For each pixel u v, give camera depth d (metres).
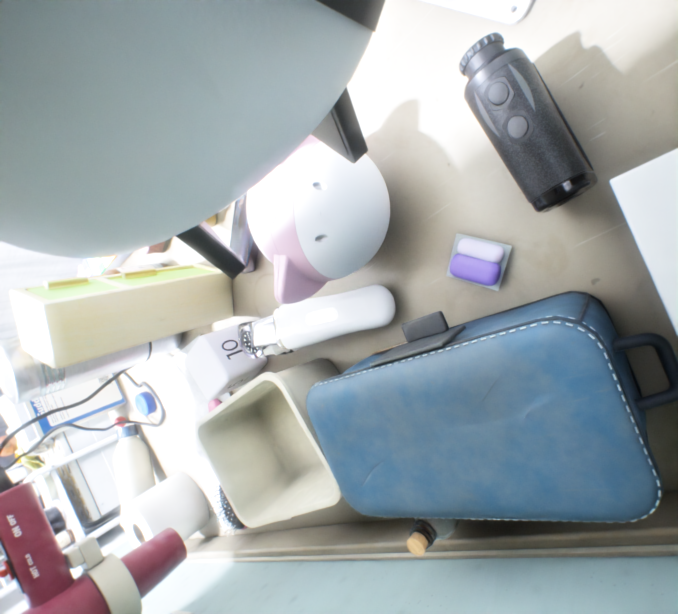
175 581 0.639
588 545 0.286
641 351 0.278
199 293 0.477
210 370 0.473
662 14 0.232
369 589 0.374
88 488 1.239
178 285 0.451
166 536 0.513
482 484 0.242
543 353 0.203
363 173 0.287
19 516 0.426
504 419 0.226
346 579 0.408
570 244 0.287
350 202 0.279
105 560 0.462
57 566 0.431
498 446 0.233
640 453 0.192
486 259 0.312
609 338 0.231
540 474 0.221
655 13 0.234
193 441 0.661
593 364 0.192
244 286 0.504
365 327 0.371
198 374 0.490
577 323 0.198
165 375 0.662
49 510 1.204
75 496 1.257
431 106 0.320
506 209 0.306
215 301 0.499
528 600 0.275
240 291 0.511
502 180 0.303
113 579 0.443
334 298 0.382
